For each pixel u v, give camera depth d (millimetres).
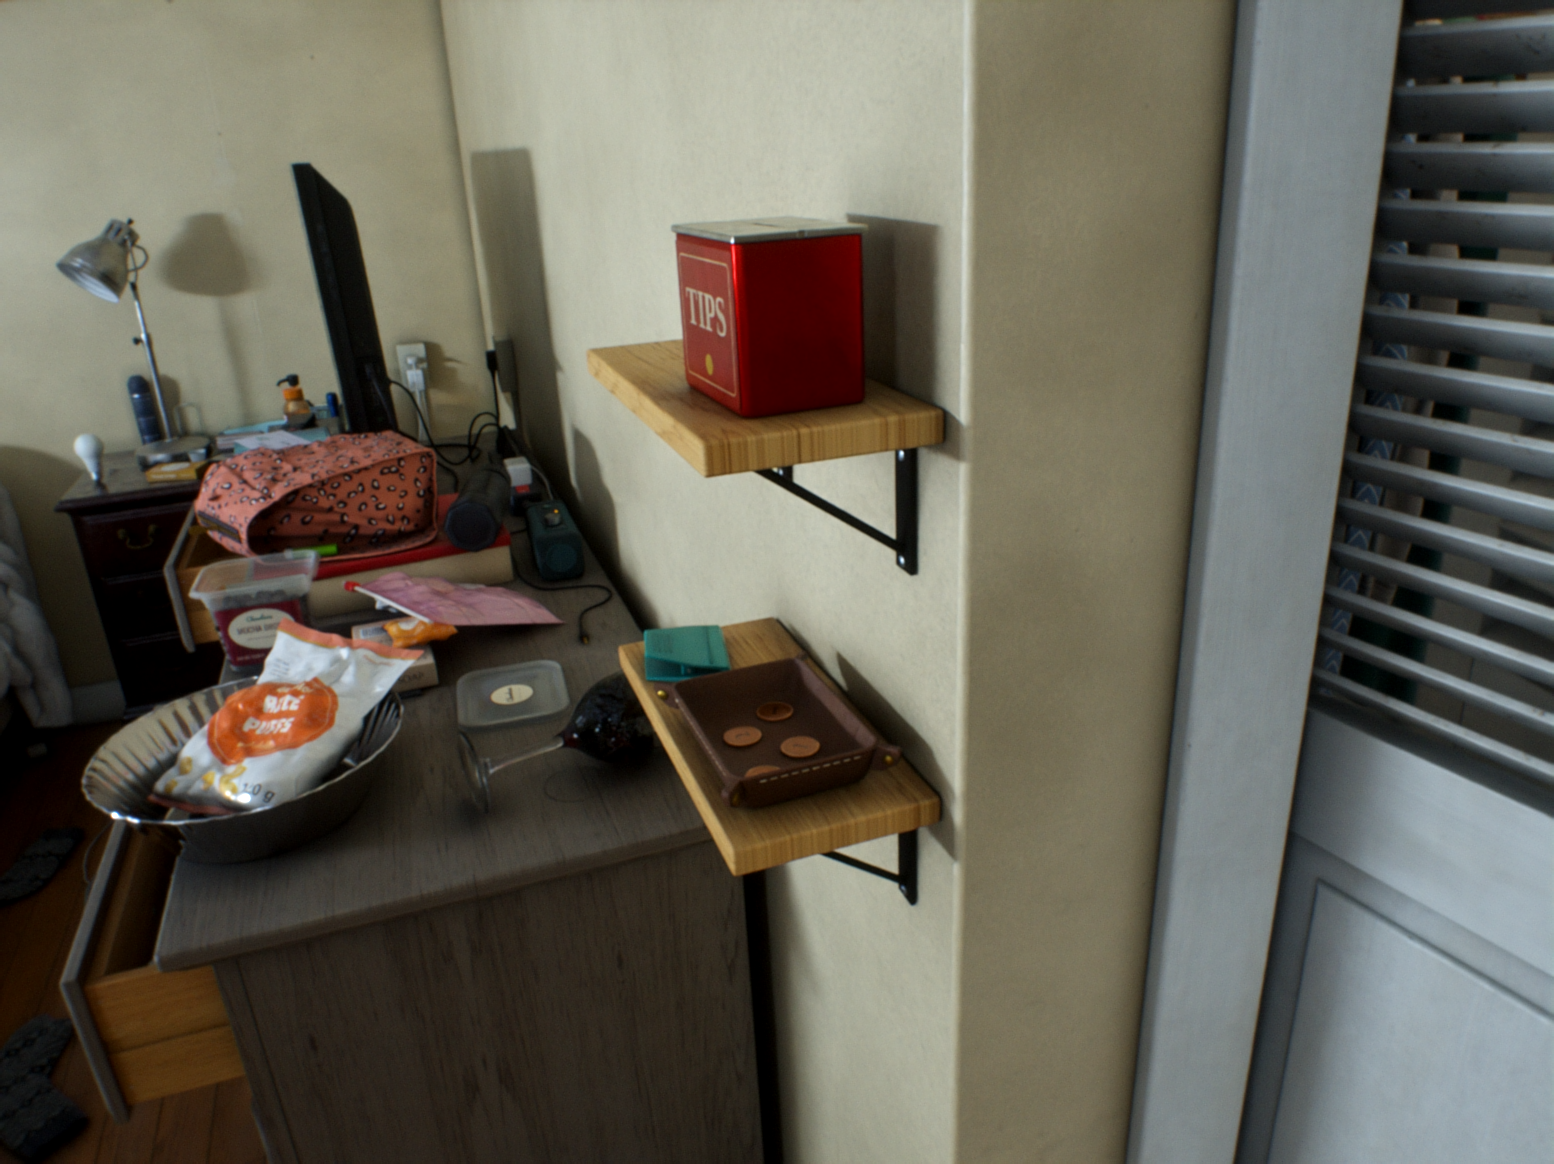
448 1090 1002
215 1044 960
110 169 2562
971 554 572
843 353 565
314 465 1443
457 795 1039
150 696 2577
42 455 2712
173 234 2653
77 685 2922
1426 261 580
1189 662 637
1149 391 579
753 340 544
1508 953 636
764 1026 1204
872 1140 898
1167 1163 790
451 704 1211
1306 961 763
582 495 1801
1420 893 668
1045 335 545
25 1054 1814
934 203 536
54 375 2664
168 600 2513
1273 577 628
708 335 584
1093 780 660
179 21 2512
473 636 1377
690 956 1046
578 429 1722
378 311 2876
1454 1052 675
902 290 586
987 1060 711
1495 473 738
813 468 760
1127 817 681
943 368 557
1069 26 495
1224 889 706
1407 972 693
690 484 1099
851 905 845
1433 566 1090
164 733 1062
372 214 2793
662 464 1203
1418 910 683
